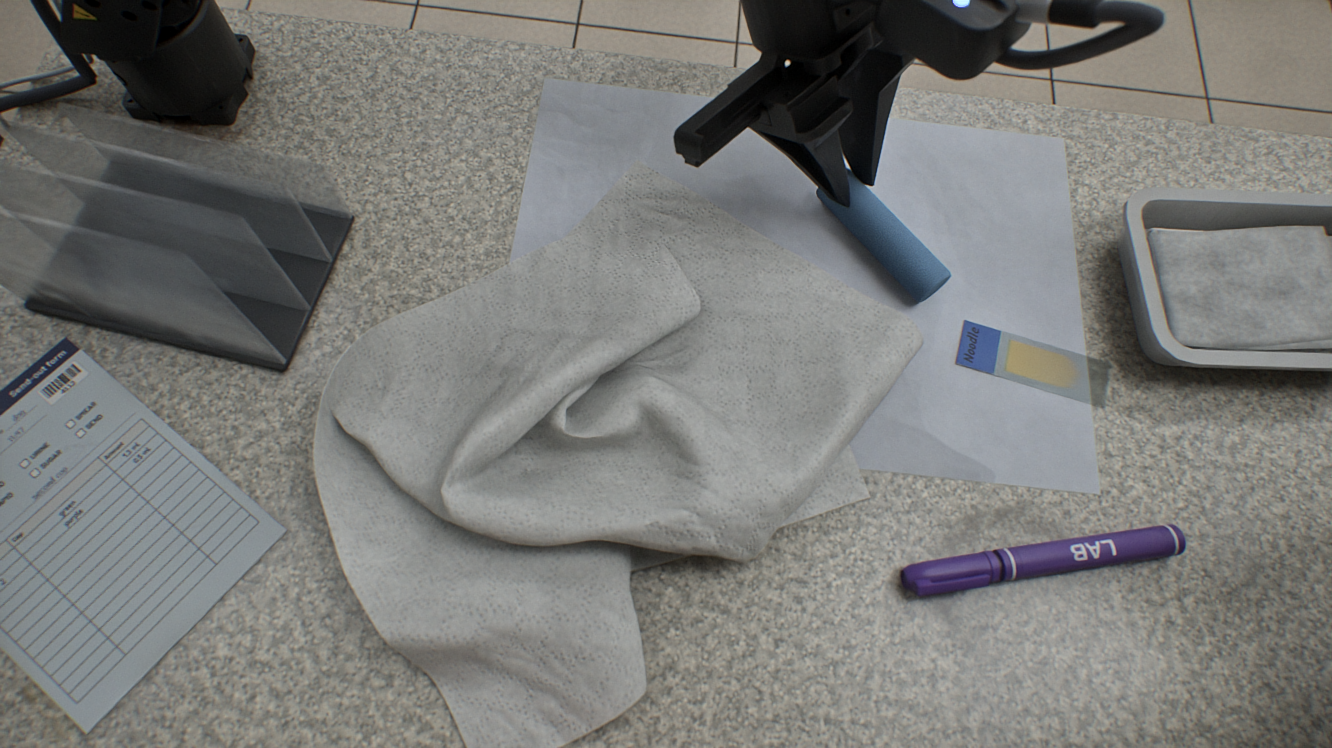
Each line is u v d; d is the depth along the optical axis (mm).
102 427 389
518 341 406
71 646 353
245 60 460
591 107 476
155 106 439
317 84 471
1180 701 373
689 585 379
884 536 393
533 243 440
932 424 416
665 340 421
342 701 353
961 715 366
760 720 360
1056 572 383
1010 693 370
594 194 454
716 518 345
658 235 445
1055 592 388
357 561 350
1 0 1539
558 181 456
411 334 411
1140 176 481
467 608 346
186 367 404
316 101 466
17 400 391
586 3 1620
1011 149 482
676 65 491
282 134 457
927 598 384
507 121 469
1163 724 369
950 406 420
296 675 356
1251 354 408
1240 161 489
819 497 397
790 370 404
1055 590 389
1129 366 435
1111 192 475
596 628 352
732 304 424
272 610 365
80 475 380
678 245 443
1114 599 389
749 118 371
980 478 407
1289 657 383
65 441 386
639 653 358
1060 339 438
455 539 368
